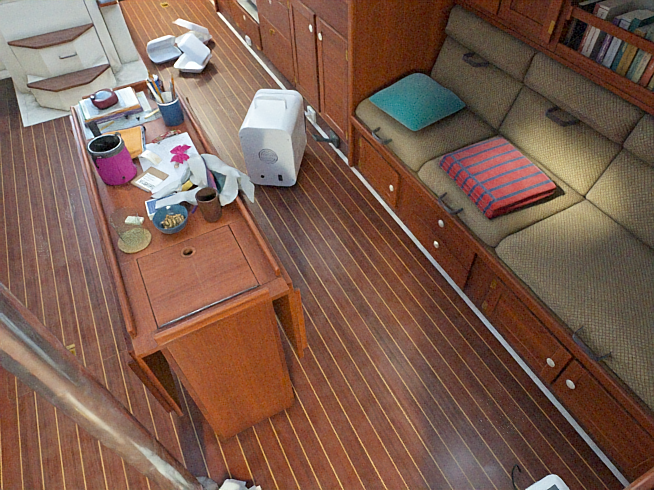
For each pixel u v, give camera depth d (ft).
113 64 10.767
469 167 5.902
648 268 5.015
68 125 9.534
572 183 5.820
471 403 5.483
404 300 6.466
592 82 5.433
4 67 10.893
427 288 6.588
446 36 7.363
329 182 8.136
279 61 9.732
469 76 6.942
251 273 3.815
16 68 9.935
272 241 7.265
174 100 5.014
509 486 4.889
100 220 4.136
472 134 6.713
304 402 5.552
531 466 5.011
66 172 8.537
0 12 9.082
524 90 6.266
